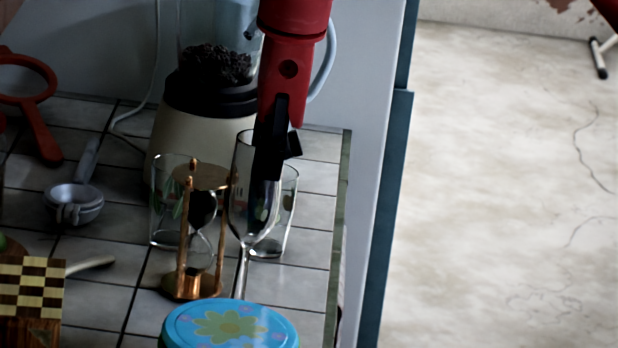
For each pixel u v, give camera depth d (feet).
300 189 7.692
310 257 7.076
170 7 8.309
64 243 6.953
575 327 13.168
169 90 7.338
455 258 14.053
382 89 8.356
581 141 16.748
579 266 14.165
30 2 8.358
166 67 8.409
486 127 16.820
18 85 8.239
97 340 6.265
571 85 18.202
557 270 14.051
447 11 19.682
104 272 6.759
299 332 6.482
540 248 14.403
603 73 18.450
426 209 14.883
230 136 7.252
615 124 17.276
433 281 13.627
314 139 8.248
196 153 7.265
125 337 6.308
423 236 14.374
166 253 6.970
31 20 8.387
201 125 7.250
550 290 13.702
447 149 16.191
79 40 8.400
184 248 6.543
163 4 8.307
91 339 6.267
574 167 16.119
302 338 6.442
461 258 14.065
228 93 7.262
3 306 5.794
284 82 6.035
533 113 17.313
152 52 8.390
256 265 6.957
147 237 7.084
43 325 5.729
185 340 5.817
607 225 14.981
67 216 6.939
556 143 16.629
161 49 8.381
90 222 7.156
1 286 5.928
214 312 6.020
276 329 5.955
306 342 6.417
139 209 7.322
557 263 14.172
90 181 7.530
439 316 13.095
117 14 8.342
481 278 13.767
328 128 8.394
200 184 6.452
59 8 8.356
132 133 8.074
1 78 8.218
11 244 6.807
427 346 12.643
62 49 8.422
